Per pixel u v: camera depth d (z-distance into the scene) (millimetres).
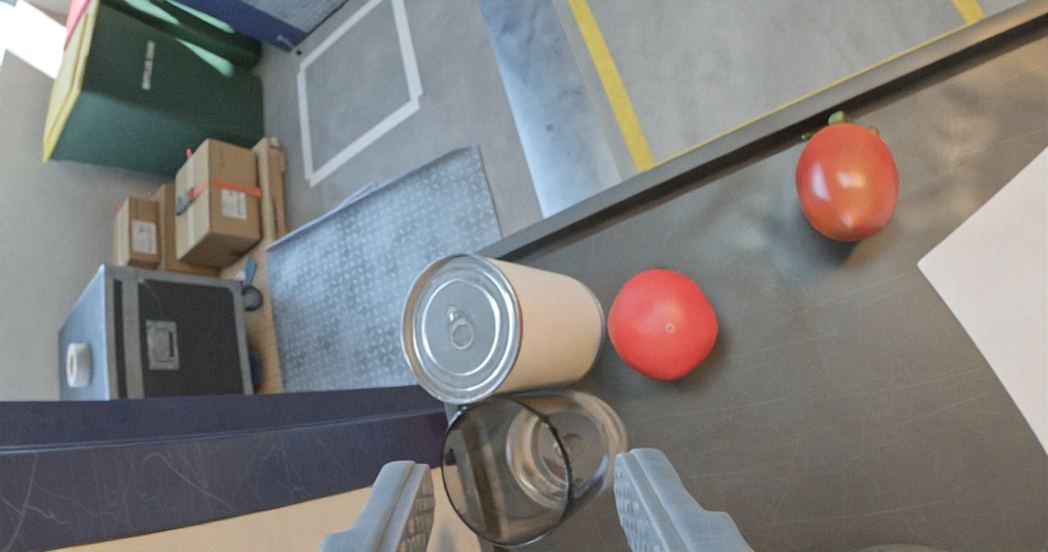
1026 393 208
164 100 1801
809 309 282
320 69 2058
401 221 1611
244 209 1868
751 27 1126
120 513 216
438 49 1681
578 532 345
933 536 225
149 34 1802
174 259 1925
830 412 268
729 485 295
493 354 270
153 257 1880
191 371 1473
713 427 305
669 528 84
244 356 1654
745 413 296
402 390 736
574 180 1346
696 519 84
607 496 337
